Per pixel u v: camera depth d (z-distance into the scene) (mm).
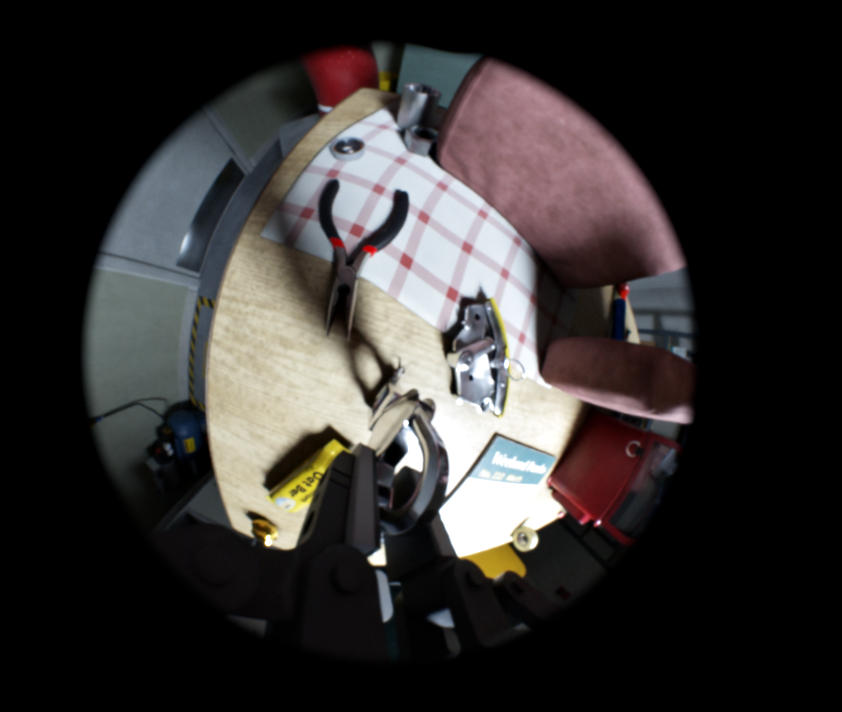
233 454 112
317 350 110
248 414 109
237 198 597
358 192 96
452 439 135
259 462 116
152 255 271
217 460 110
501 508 165
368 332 113
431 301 114
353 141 79
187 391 714
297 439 117
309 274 102
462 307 117
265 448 115
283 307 103
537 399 144
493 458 141
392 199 100
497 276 118
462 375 118
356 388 117
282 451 117
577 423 172
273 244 95
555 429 160
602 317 152
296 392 112
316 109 500
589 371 80
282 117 401
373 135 85
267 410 111
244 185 585
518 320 126
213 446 108
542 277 124
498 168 67
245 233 89
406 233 105
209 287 668
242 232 89
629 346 51
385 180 96
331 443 111
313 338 109
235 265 92
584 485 119
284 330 105
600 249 59
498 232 113
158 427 449
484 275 116
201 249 565
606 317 154
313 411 116
